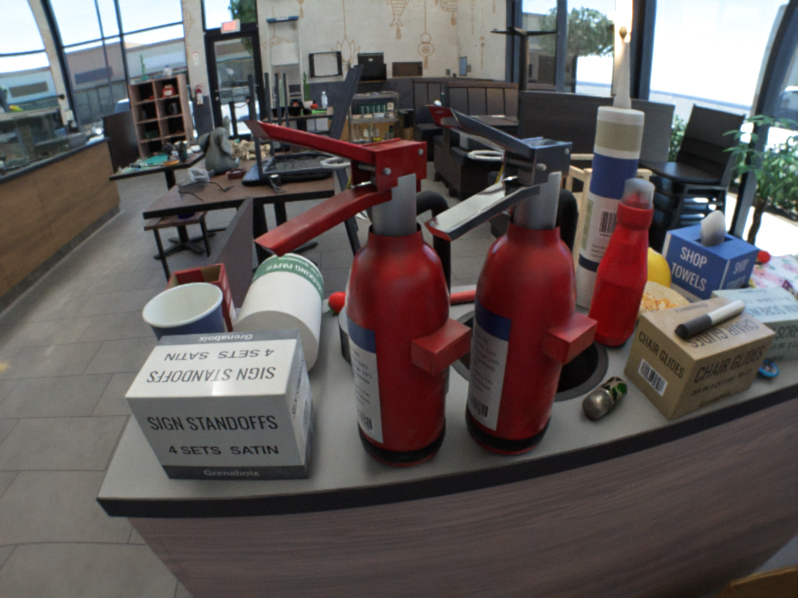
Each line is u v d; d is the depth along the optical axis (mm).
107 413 1565
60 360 1879
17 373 1767
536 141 287
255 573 422
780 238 3160
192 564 401
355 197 260
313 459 388
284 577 432
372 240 297
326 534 393
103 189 3846
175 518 355
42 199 2817
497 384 346
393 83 7054
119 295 2500
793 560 920
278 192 1545
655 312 437
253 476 361
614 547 539
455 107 3849
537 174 270
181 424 324
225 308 546
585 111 2319
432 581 484
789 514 695
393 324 298
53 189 2968
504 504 411
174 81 6369
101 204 3808
